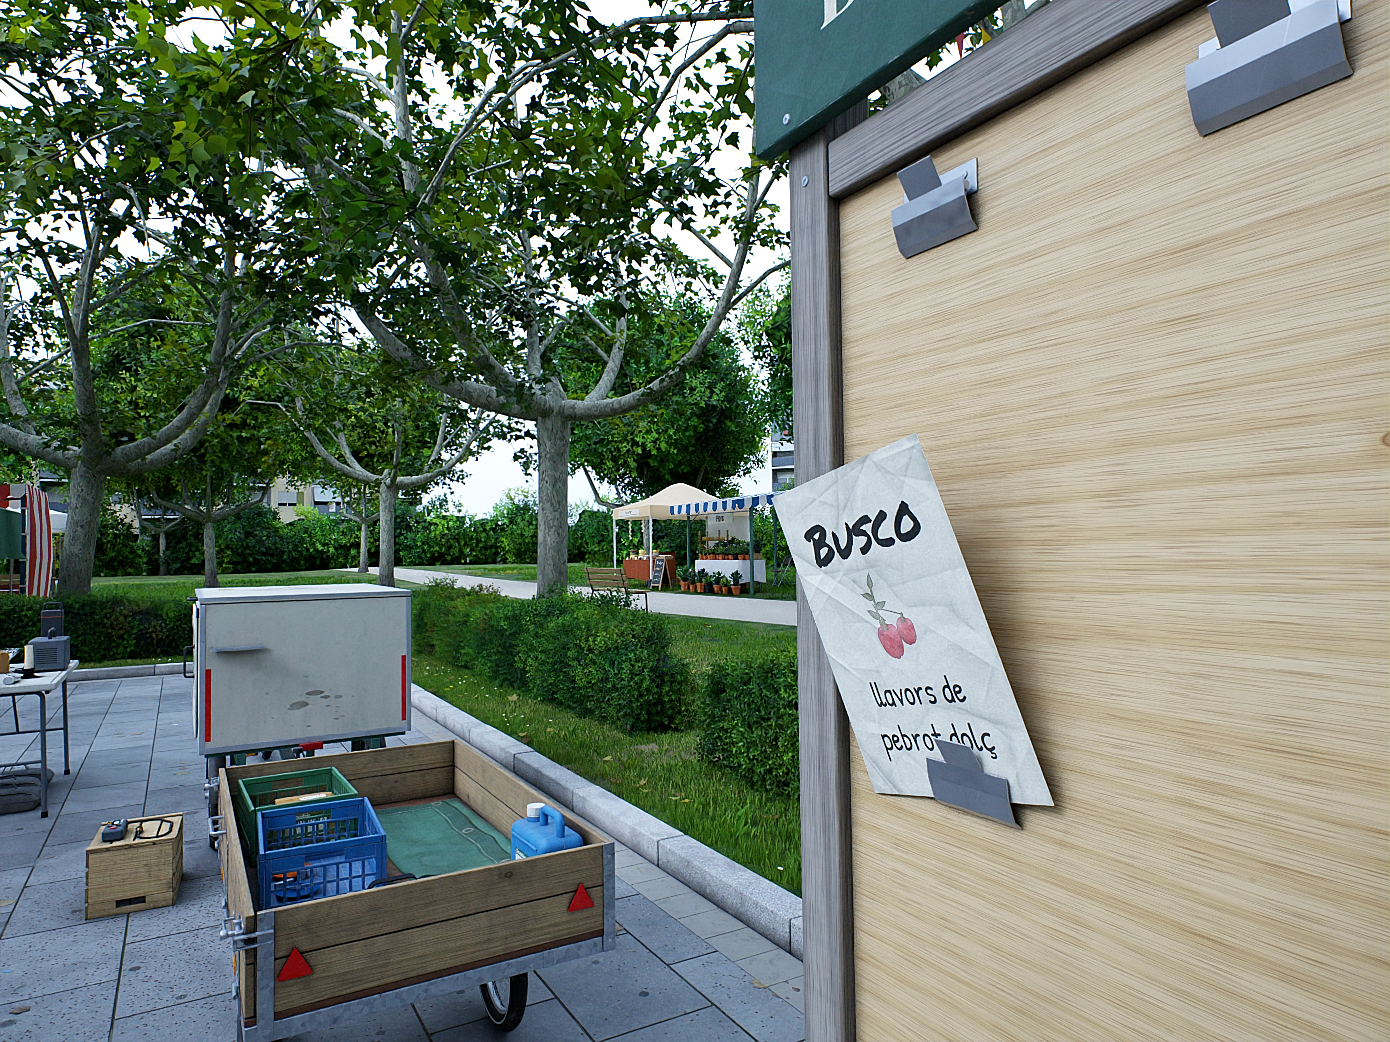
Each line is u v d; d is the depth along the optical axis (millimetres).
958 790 515
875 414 593
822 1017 620
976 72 507
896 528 508
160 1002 2789
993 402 507
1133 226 433
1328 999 359
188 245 10333
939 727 520
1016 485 493
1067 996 464
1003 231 502
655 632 6315
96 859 3446
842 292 624
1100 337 448
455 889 1938
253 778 2918
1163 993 419
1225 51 384
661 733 6086
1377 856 345
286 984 1764
